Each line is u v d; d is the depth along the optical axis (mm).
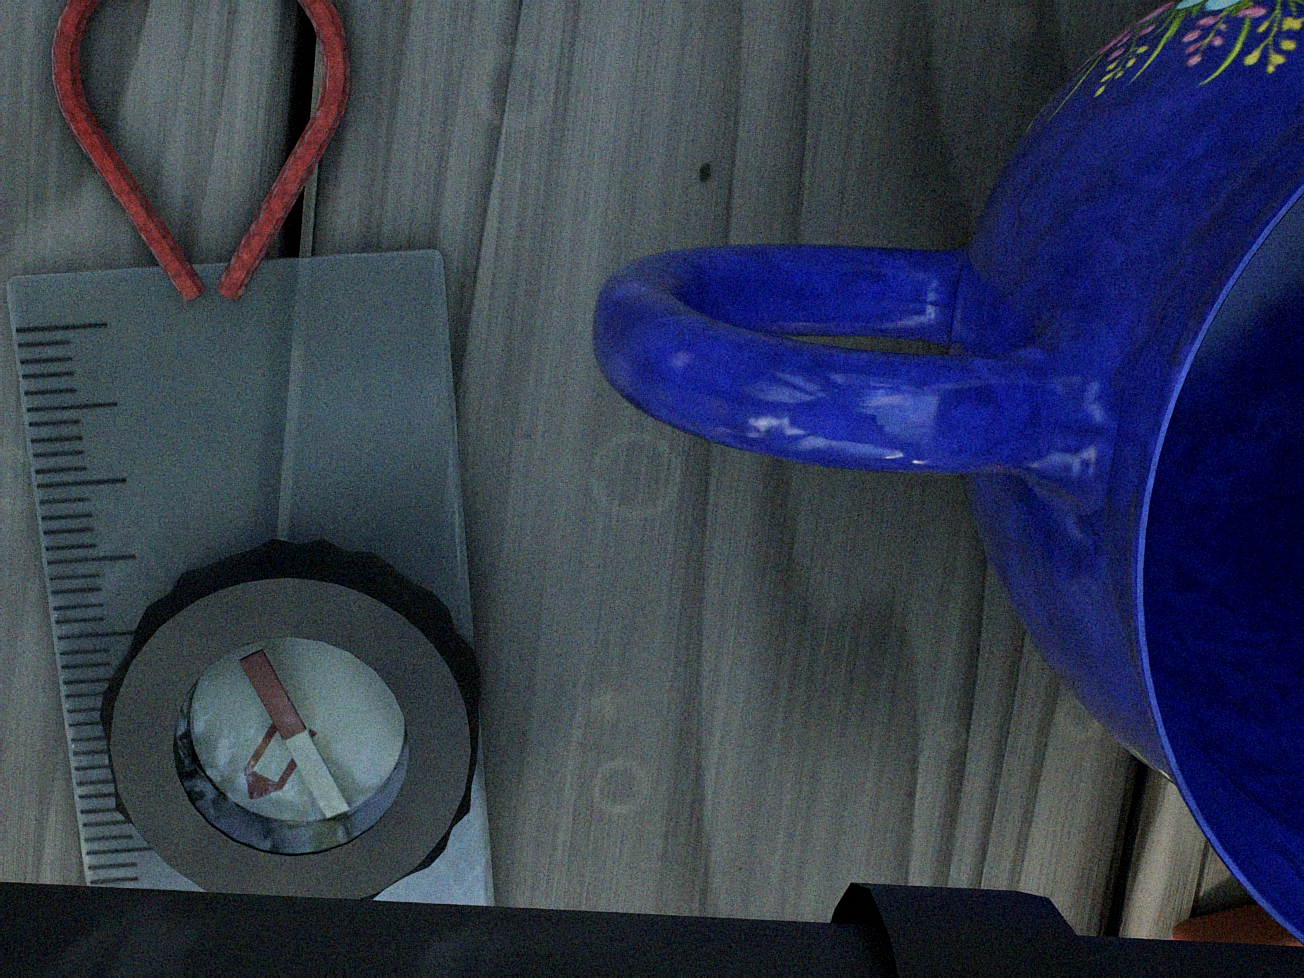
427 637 288
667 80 287
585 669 308
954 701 313
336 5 284
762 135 290
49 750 306
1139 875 325
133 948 54
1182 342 178
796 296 256
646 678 309
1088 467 203
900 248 267
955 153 292
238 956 53
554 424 299
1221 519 302
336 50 279
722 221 293
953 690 312
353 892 297
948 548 307
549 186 290
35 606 301
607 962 54
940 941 53
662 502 302
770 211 293
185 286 285
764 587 307
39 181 286
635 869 317
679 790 314
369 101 286
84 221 287
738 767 314
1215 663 280
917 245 295
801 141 290
